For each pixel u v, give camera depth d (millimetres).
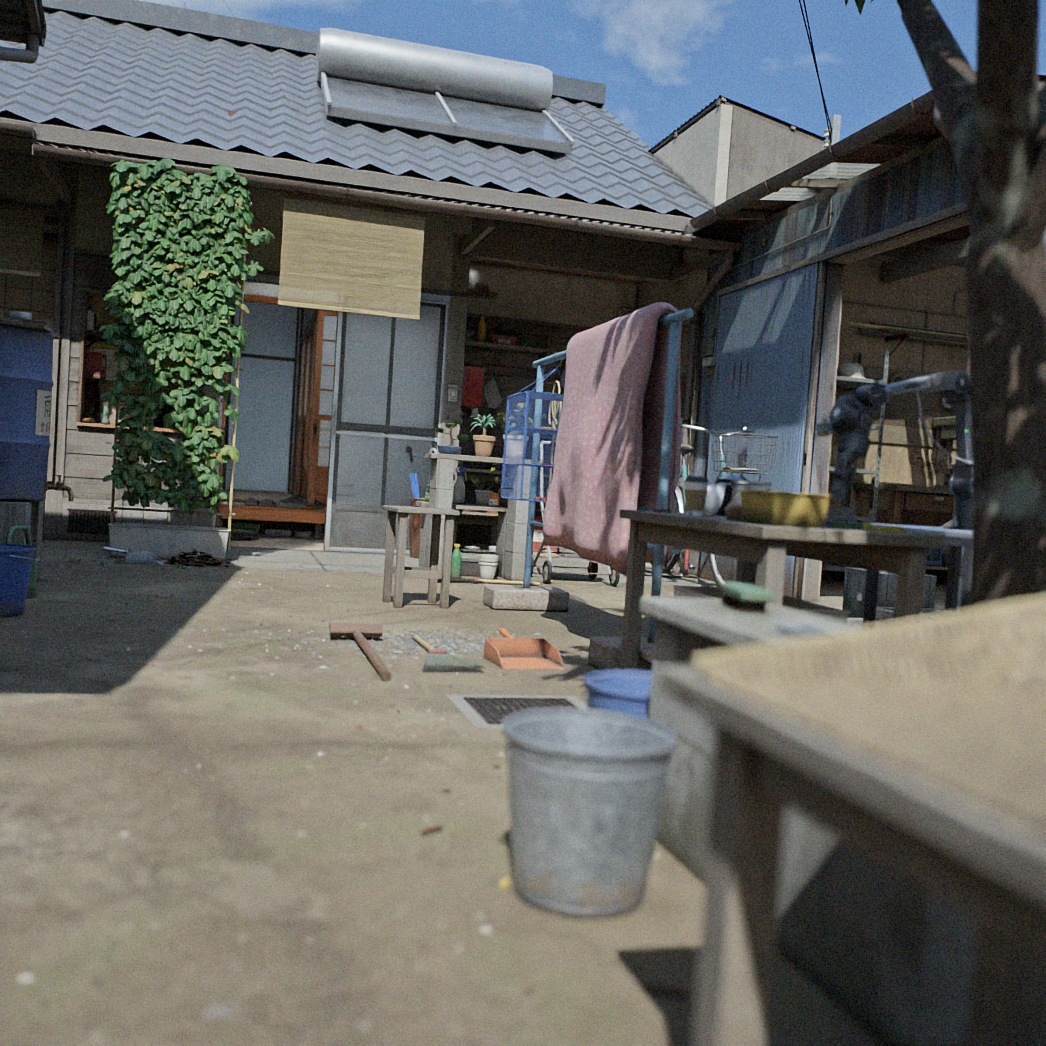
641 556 3122
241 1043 1085
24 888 1433
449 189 6865
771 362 6637
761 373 6760
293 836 1703
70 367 7078
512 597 4868
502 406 8854
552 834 1444
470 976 1264
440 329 7769
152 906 1402
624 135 9407
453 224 7721
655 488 3704
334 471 7618
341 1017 1150
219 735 2302
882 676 935
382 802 1909
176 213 6150
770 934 899
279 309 12392
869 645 945
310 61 9348
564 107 9972
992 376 1962
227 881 1502
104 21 9154
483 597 5035
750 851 889
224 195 6207
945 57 2323
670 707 1765
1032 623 975
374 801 1912
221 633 3676
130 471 6145
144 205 6080
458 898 1494
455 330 7769
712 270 7678
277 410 12453
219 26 9414
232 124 7051
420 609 4697
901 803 608
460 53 8593
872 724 743
